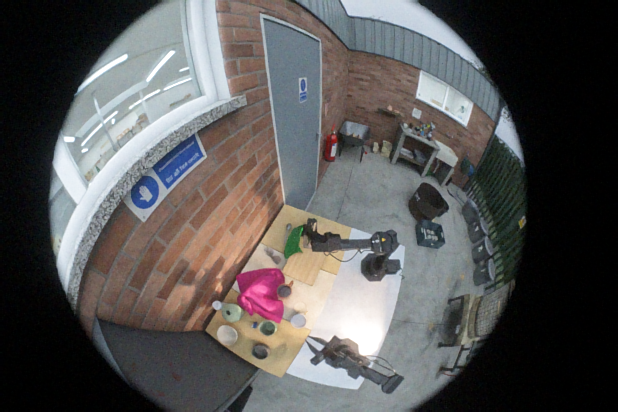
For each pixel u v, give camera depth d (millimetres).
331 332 617
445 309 848
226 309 581
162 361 162
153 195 301
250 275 845
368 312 657
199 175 447
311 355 534
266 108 628
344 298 741
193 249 503
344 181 2449
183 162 367
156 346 211
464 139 1416
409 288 1240
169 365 168
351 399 459
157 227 337
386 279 767
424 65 1032
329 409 400
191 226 476
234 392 208
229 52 300
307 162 1545
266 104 614
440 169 2285
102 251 150
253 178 753
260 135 675
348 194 2260
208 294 645
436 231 1593
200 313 599
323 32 714
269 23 330
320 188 2376
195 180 438
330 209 2105
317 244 571
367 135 2575
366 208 2065
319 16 508
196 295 555
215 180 525
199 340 483
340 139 3295
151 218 312
